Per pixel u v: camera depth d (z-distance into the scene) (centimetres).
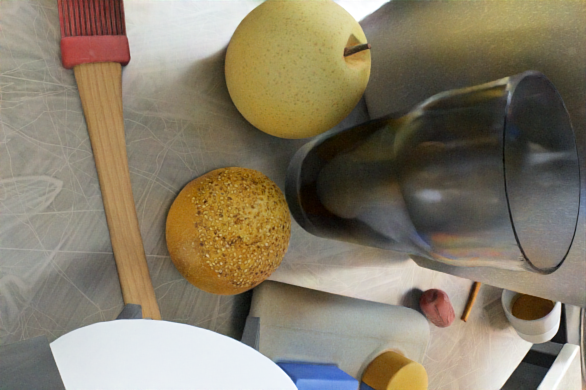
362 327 26.8
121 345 7.4
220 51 23.6
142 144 20.7
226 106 23.7
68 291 18.1
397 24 24.4
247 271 20.6
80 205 18.7
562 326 53.1
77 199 18.6
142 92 20.8
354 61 20.3
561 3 15.9
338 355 25.7
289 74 18.4
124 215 19.2
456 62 21.8
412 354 30.1
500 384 42.2
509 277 23.4
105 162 18.7
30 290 17.1
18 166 17.0
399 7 24.0
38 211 17.5
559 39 16.6
